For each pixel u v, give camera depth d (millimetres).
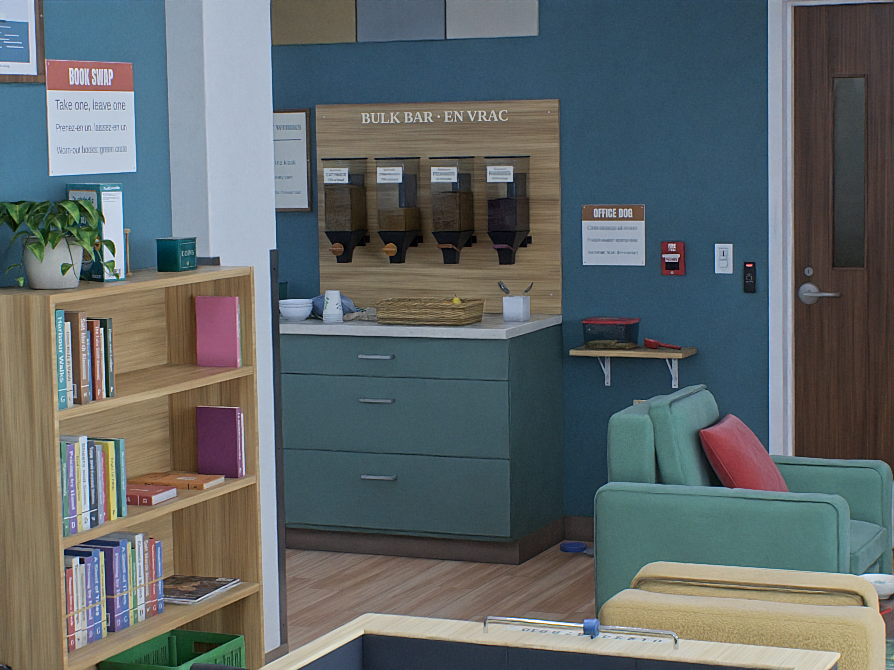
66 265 4940
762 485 6238
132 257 5717
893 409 7889
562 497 8310
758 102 7860
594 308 8205
